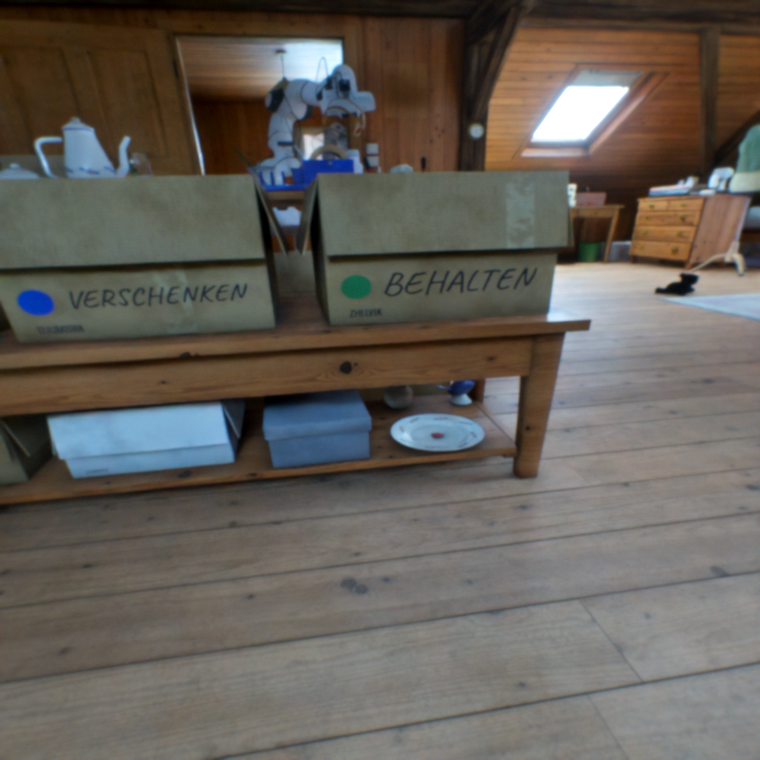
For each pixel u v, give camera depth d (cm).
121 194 68.3
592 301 309.9
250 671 61.2
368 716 55.3
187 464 95.8
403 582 75.6
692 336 217.8
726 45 367.0
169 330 79.3
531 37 343.0
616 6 315.8
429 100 328.7
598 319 257.3
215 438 92.4
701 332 224.5
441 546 83.6
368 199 73.4
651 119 451.1
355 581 76.0
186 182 69.0
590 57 367.0
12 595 75.0
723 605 69.4
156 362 79.1
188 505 97.8
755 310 267.6
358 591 74.0
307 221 77.1
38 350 72.5
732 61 384.8
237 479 93.5
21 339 76.6
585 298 321.6
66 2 272.3
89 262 70.1
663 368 174.8
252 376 83.0
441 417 113.1
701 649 62.5
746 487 98.6
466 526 88.8
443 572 77.5
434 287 83.1
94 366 77.7
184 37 294.4
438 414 114.4
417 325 82.0
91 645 65.6
